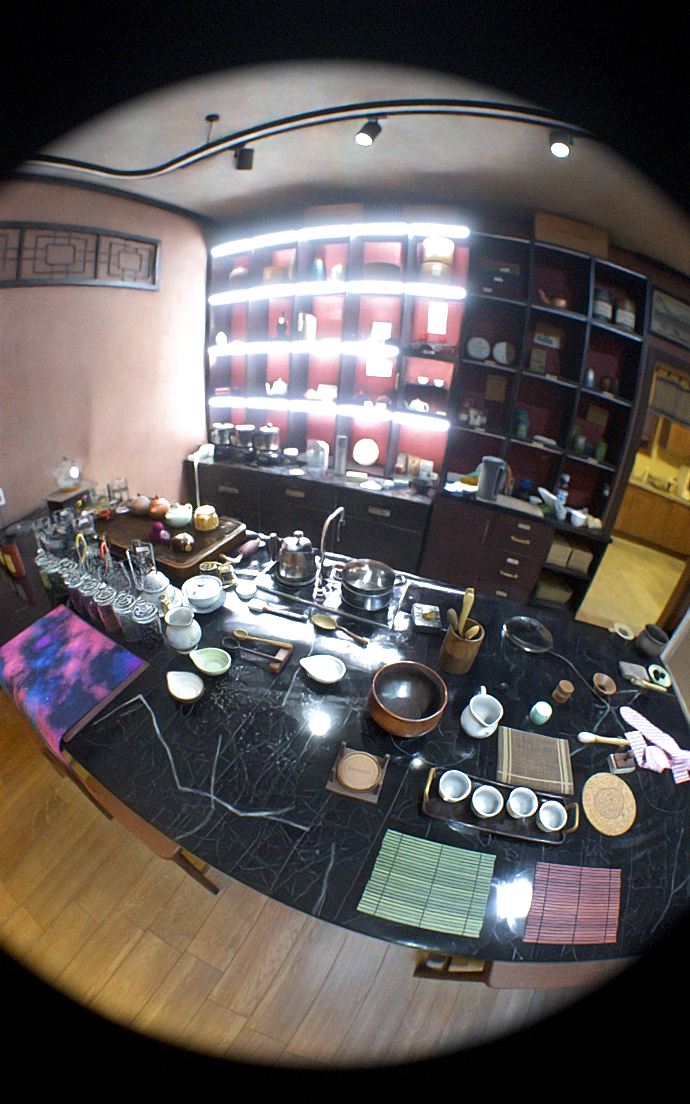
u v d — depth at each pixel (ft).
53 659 2.265
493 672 2.581
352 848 1.444
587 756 1.817
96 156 2.073
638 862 1.041
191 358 7.319
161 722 2.017
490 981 1.046
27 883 2.046
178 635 2.447
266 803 1.645
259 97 1.656
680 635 5.178
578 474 6.393
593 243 3.400
